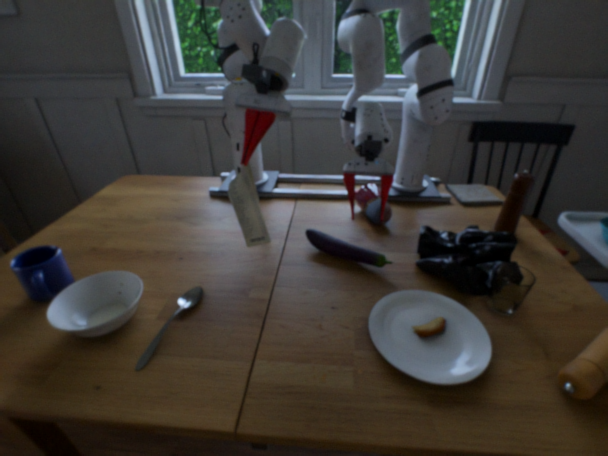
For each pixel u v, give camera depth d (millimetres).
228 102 932
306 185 1145
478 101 1377
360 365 526
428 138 963
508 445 421
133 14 1322
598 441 423
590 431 434
